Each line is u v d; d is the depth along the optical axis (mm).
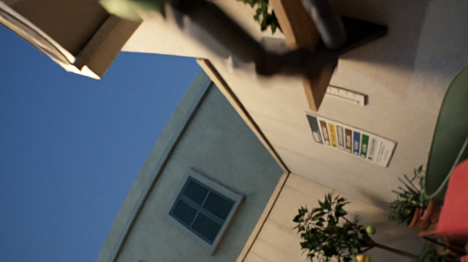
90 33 657
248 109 1430
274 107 1216
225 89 1272
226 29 99
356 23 465
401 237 1689
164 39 1098
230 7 678
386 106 699
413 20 364
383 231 1802
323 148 1367
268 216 2343
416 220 1036
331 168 1622
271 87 1039
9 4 453
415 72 485
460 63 375
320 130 1155
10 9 463
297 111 1120
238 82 1161
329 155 1417
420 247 1555
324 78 581
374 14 423
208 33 99
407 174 1015
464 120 371
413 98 573
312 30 448
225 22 98
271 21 533
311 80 138
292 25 380
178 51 1157
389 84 601
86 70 739
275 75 123
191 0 87
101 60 731
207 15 93
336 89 779
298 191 2318
